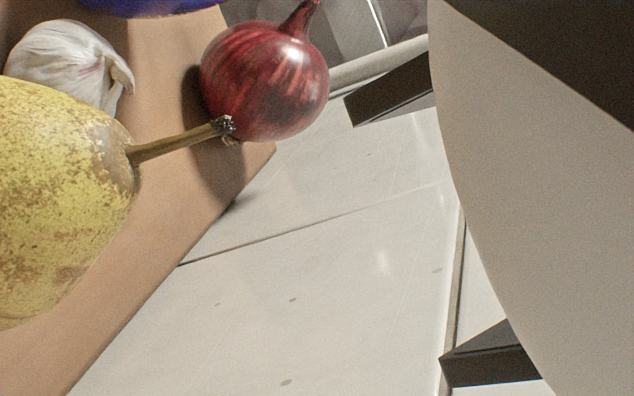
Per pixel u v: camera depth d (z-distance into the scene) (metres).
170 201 0.400
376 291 0.275
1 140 0.184
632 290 0.060
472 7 0.066
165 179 0.403
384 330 0.243
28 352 0.262
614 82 0.051
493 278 0.073
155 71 0.431
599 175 0.060
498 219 0.069
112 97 0.302
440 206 0.335
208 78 0.454
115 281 0.330
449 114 0.073
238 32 0.457
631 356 0.062
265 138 0.466
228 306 0.315
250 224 0.424
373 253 0.312
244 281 0.337
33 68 0.280
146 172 0.387
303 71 0.452
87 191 0.195
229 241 0.407
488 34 0.068
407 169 0.410
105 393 0.272
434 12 0.077
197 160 0.446
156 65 0.435
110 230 0.205
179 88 0.453
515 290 0.070
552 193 0.063
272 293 0.311
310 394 0.221
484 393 0.189
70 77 0.284
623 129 0.058
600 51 0.052
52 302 0.204
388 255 0.304
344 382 0.220
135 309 0.338
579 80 0.054
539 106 0.063
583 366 0.067
